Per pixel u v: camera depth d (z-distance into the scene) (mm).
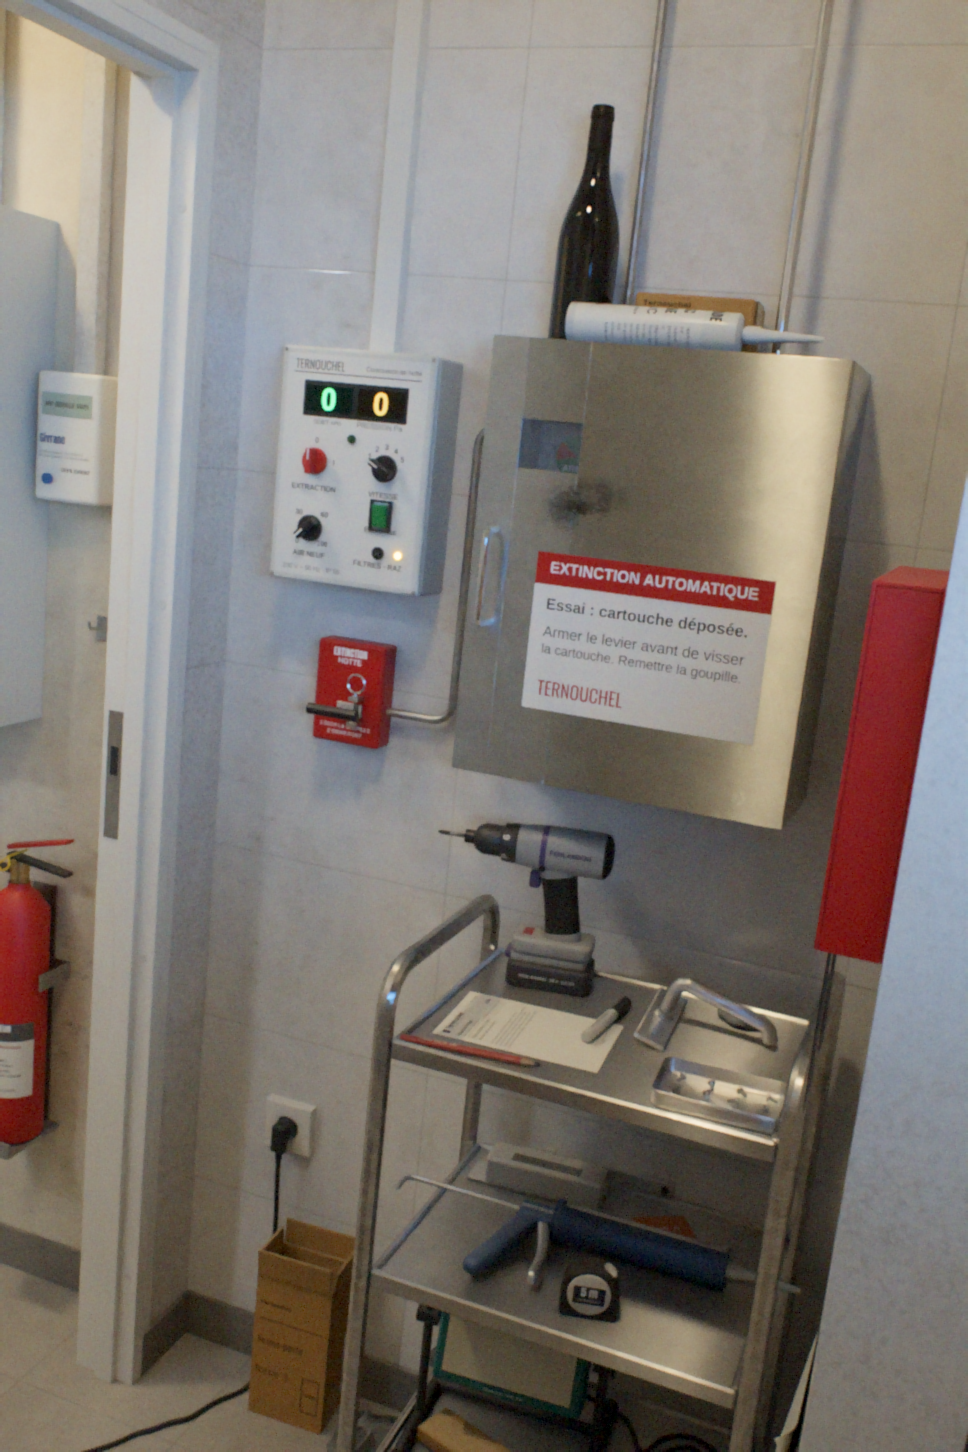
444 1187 1828
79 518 2176
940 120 1630
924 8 1618
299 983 2163
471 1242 1758
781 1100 1559
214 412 1972
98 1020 2114
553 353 1638
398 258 1882
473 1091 1978
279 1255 2105
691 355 1578
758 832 1851
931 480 1698
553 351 1637
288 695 2087
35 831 2311
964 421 1674
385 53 1869
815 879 1832
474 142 1843
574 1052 1634
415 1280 1666
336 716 1951
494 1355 1805
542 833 1790
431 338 1910
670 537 1621
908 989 993
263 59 1936
